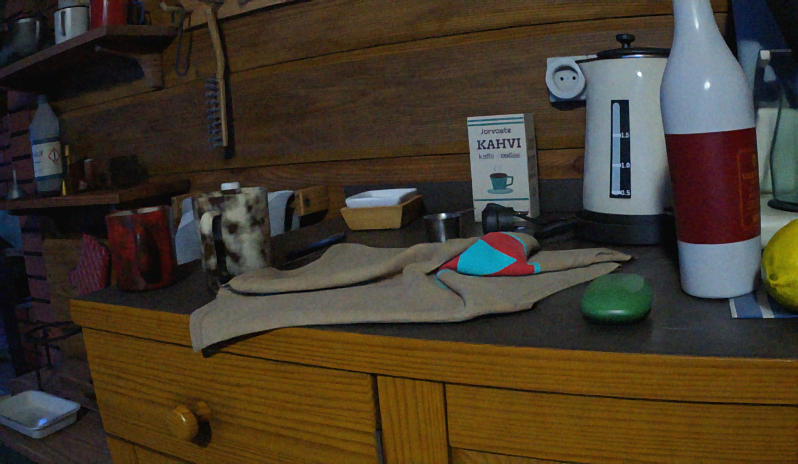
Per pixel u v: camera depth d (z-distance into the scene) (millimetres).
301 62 1244
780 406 381
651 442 430
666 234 730
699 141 486
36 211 1624
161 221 728
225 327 578
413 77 1134
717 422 405
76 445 1226
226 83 1333
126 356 689
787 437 381
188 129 1408
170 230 744
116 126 1529
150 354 666
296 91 1254
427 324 531
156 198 1419
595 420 448
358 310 544
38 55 1332
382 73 1161
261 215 683
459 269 648
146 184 1404
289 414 583
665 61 727
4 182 2679
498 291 595
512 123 961
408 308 568
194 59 1366
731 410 399
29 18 1456
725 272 498
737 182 482
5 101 5274
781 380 373
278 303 622
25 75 1498
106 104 1545
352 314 541
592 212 794
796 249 416
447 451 514
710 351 404
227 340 594
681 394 408
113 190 1332
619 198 756
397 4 1120
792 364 368
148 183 1435
